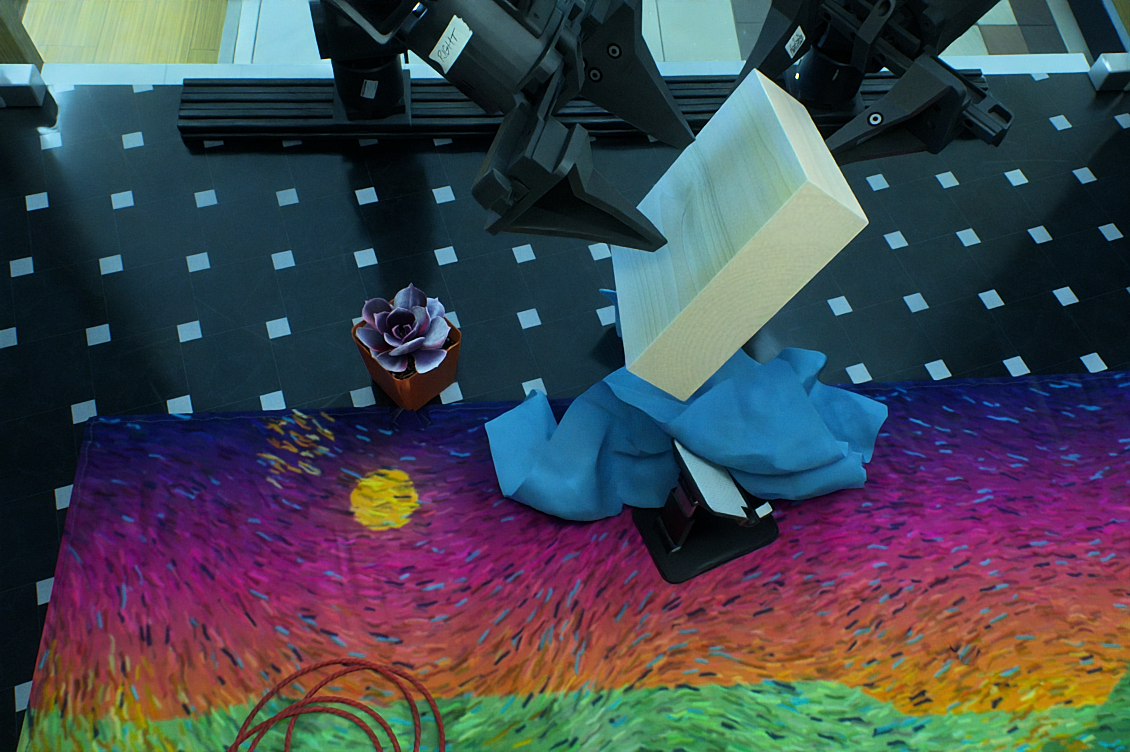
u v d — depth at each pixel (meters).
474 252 0.840
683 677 0.670
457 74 0.425
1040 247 0.890
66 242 0.812
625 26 0.471
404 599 0.682
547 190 0.399
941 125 0.506
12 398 0.738
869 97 0.944
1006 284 0.866
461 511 0.717
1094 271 0.881
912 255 0.875
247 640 0.660
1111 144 0.963
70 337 0.768
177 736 0.628
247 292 0.801
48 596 0.667
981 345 0.831
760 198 0.435
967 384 0.809
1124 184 0.937
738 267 0.434
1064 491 0.765
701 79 0.940
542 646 0.672
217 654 0.654
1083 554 0.740
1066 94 0.995
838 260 0.866
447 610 0.680
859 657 0.686
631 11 0.464
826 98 0.907
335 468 0.727
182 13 2.181
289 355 0.774
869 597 0.709
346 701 0.641
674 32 2.279
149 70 0.920
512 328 0.803
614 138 0.920
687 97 0.930
